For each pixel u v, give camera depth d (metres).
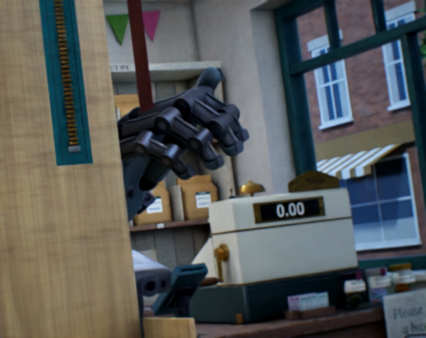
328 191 3.022
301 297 2.757
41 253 0.725
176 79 4.938
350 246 3.021
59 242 0.732
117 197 0.756
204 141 0.873
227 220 2.903
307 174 3.015
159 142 0.963
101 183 0.752
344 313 2.768
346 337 2.761
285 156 4.602
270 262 2.899
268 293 2.859
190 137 0.875
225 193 4.760
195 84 4.946
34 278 0.720
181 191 4.701
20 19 0.744
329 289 2.945
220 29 4.866
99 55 0.766
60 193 0.738
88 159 0.690
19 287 0.715
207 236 4.931
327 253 2.983
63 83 0.689
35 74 0.742
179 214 4.634
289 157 4.610
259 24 4.645
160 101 0.919
